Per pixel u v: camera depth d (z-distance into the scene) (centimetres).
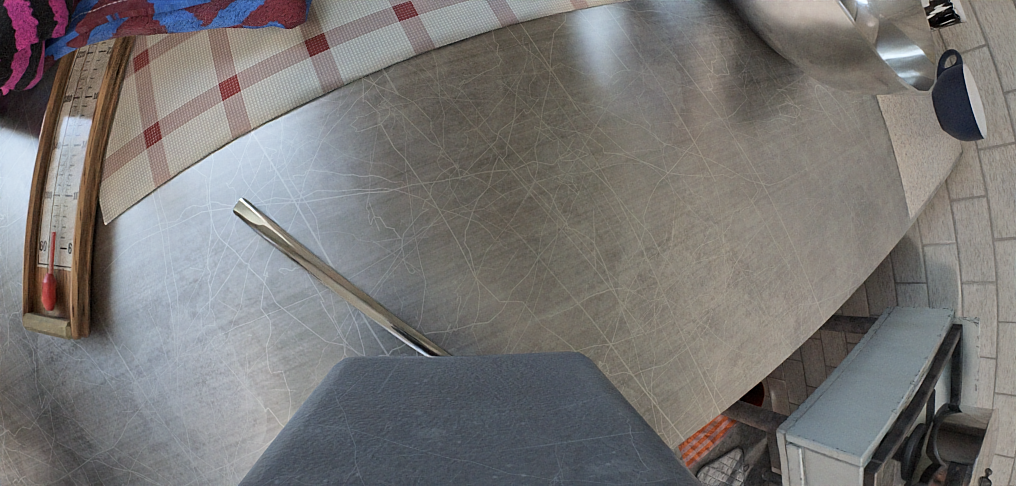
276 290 15.8
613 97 20.1
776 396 104.3
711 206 21.5
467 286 17.9
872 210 26.8
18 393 11.1
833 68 17.3
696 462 95.7
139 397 13.7
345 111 16.7
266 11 14.1
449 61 18.0
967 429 30.1
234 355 15.1
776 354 22.7
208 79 14.9
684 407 20.6
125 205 13.7
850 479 35.6
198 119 14.8
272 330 15.7
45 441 11.5
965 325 40.8
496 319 18.1
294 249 15.2
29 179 11.9
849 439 37.6
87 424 12.6
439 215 17.7
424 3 17.6
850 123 26.5
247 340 15.3
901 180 29.0
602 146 19.8
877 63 14.3
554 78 19.3
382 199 17.1
